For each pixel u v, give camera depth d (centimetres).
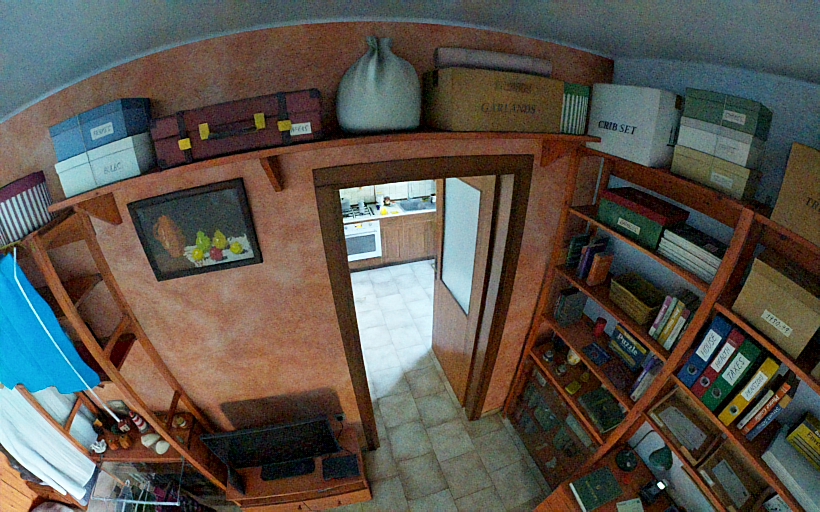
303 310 135.5
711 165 69.2
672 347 93.3
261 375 148.3
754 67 49.5
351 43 87.4
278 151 75.9
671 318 93.2
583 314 170.8
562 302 160.3
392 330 344.4
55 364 66.6
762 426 50.7
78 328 71.9
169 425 114.2
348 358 156.9
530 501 172.5
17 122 53.0
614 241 143.6
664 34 59.5
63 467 85.2
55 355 66.2
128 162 65.5
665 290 115.4
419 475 199.0
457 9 76.6
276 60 83.5
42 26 22.5
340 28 83.8
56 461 82.1
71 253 86.4
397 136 83.3
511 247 150.6
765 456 46.0
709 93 62.0
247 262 113.8
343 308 139.6
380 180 115.9
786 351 45.5
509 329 187.0
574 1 56.0
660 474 111.9
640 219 101.0
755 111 48.3
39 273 82.4
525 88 86.0
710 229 88.9
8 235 50.3
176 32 60.6
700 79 75.3
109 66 62.8
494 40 98.1
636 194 112.0
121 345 103.2
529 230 150.3
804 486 29.1
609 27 70.0
